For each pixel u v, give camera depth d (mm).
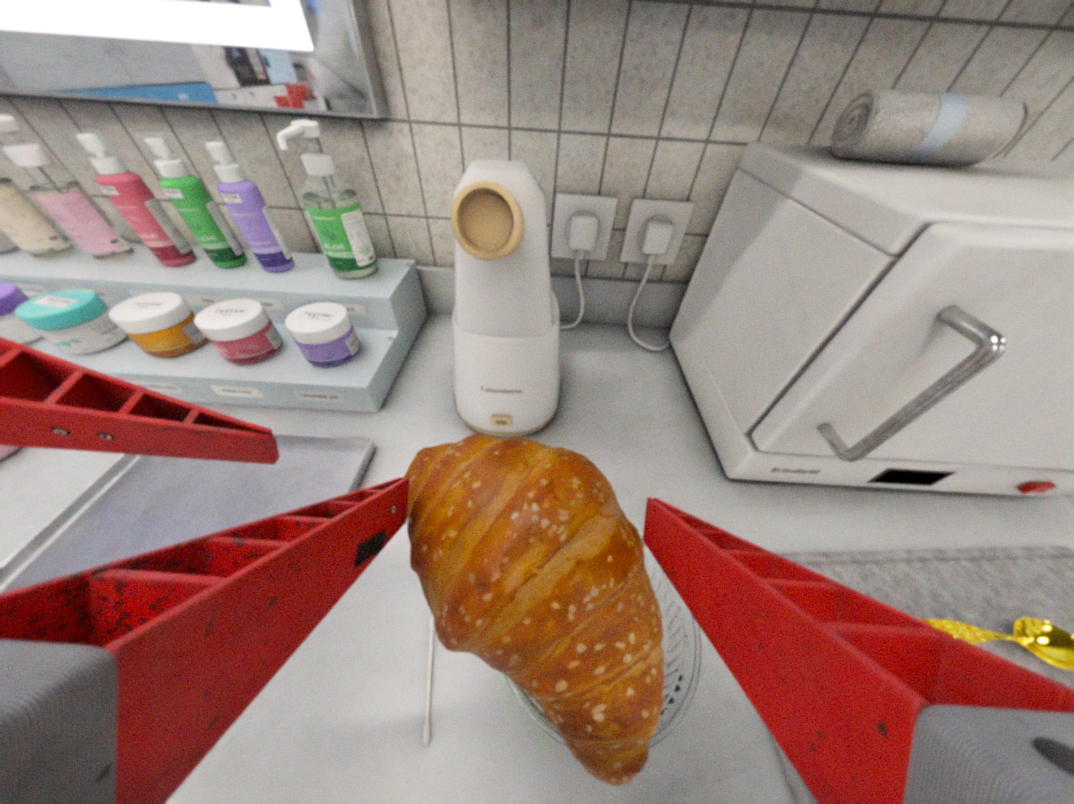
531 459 126
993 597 292
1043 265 178
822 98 368
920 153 277
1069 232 179
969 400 252
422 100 381
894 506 355
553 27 337
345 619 261
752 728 229
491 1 326
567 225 463
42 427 92
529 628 100
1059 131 380
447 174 433
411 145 412
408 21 338
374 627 259
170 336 381
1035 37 330
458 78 367
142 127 409
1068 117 372
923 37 333
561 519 105
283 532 80
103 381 97
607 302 544
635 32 337
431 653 247
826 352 245
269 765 207
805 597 68
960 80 354
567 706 104
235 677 54
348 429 391
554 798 203
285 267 449
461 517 113
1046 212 199
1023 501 367
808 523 336
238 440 106
